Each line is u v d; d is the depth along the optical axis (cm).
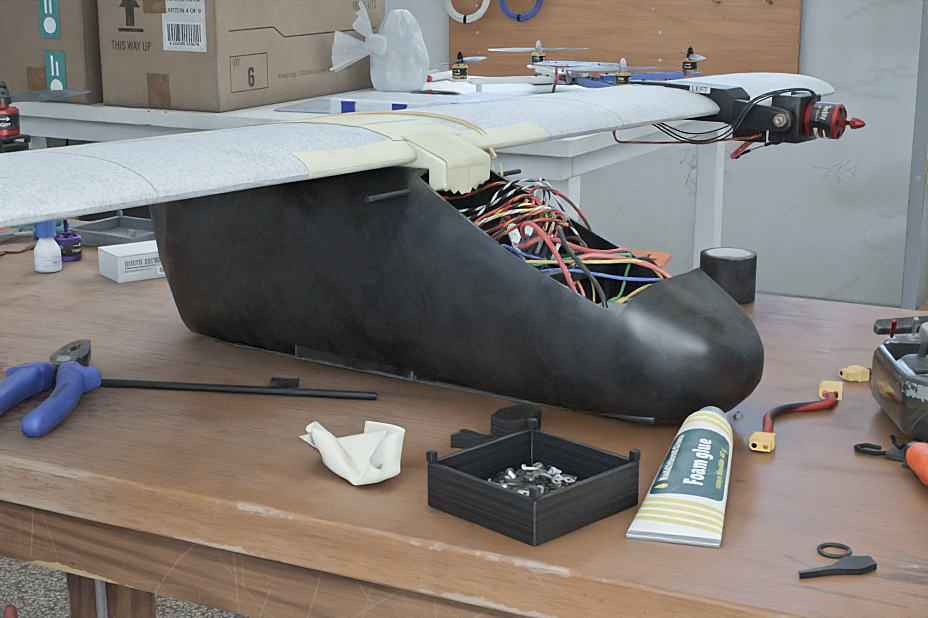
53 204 79.1
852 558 77.2
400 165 106.9
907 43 382.8
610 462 86.2
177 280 118.3
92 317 127.6
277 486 88.5
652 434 97.5
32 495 93.5
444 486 84.0
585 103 132.4
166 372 111.6
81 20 256.3
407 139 106.3
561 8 420.2
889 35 384.4
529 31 426.2
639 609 75.3
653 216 425.2
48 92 140.0
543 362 99.4
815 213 403.6
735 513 84.2
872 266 399.7
